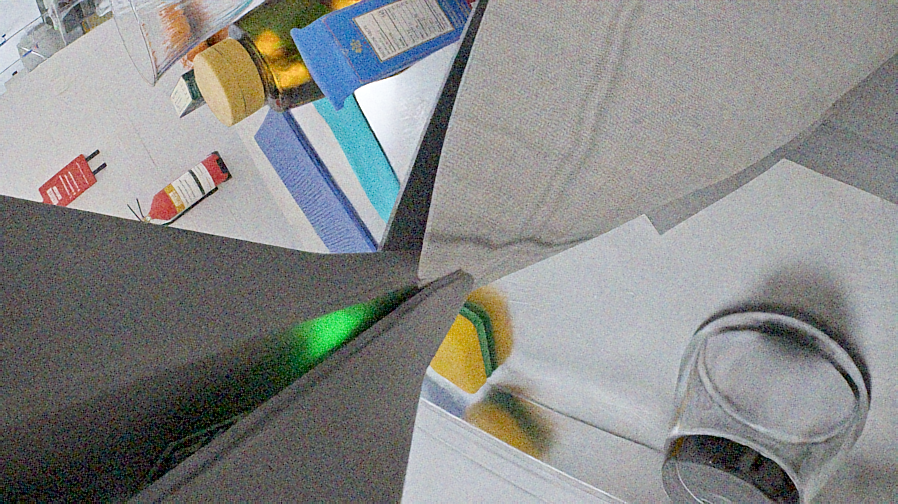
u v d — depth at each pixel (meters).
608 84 0.070
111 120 1.904
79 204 1.862
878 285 0.161
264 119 0.547
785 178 0.177
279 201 0.720
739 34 0.071
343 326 0.052
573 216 0.078
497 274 0.084
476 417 0.527
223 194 2.361
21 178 1.624
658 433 0.375
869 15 0.068
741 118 0.075
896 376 0.170
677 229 0.243
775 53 0.071
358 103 0.390
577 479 0.406
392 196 0.444
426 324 0.054
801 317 0.209
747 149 0.079
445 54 0.284
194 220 2.278
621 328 0.330
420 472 0.571
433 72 0.303
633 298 0.303
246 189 2.439
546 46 0.067
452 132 0.062
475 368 0.497
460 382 0.519
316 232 0.677
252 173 2.447
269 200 2.531
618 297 0.313
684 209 0.219
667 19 0.070
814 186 0.167
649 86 0.071
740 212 0.207
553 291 0.363
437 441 0.606
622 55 0.070
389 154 0.407
